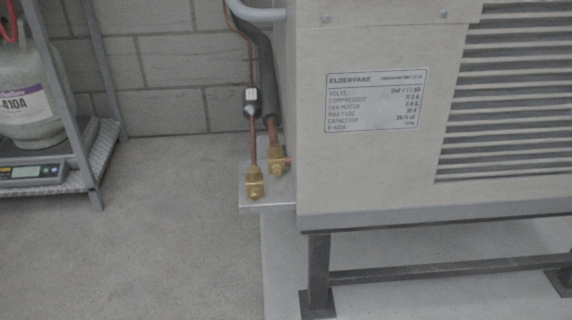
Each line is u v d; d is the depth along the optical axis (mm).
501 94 713
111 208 1418
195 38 1527
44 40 1076
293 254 1159
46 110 1317
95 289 1170
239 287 1171
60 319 1099
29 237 1321
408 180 773
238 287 1171
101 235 1325
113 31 1488
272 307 1033
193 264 1234
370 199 791
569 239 1186
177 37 1520
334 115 683
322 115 682
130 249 1280
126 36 1504
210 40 1535
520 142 743
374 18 599
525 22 645
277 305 1037
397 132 712
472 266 993
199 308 1121
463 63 651
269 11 737
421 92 672
